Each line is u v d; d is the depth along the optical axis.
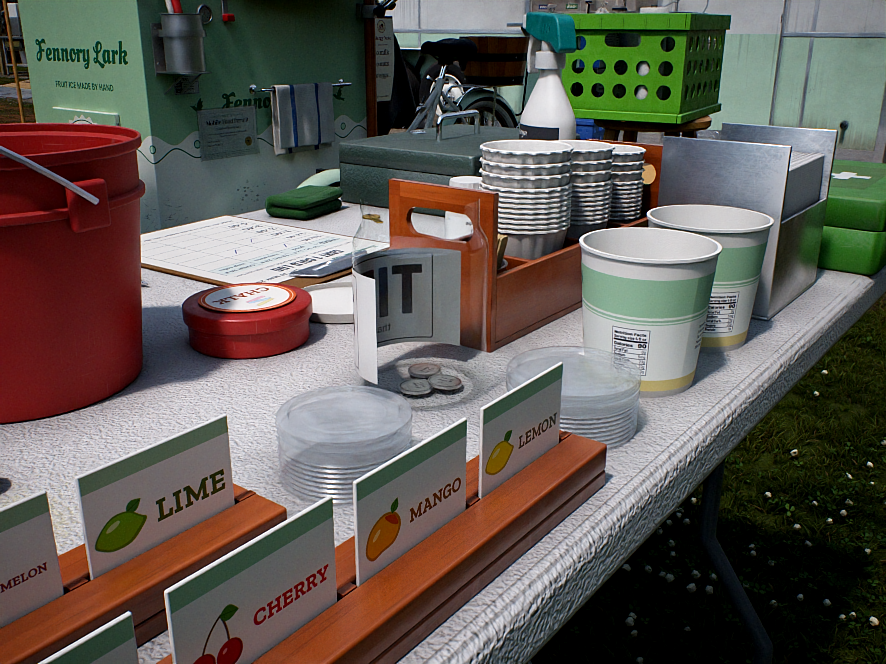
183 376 0.629
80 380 0.567
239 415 0.566
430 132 1.330
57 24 2.526
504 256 0.736
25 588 0.335
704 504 1.198
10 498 0.467
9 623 0.332
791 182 0.740
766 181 0.717
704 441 0.548
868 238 0.874
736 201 0.736
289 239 1.013
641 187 0.885
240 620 0.304
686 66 2.219
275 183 2.794
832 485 1.921
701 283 0.570
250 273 0.874
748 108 6.640
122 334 0.590
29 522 0.330
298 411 0.572
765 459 2.075
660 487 0.498
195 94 2.483
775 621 1.498
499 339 0.682
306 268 0.884
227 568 0.293
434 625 0.364
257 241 1.003
